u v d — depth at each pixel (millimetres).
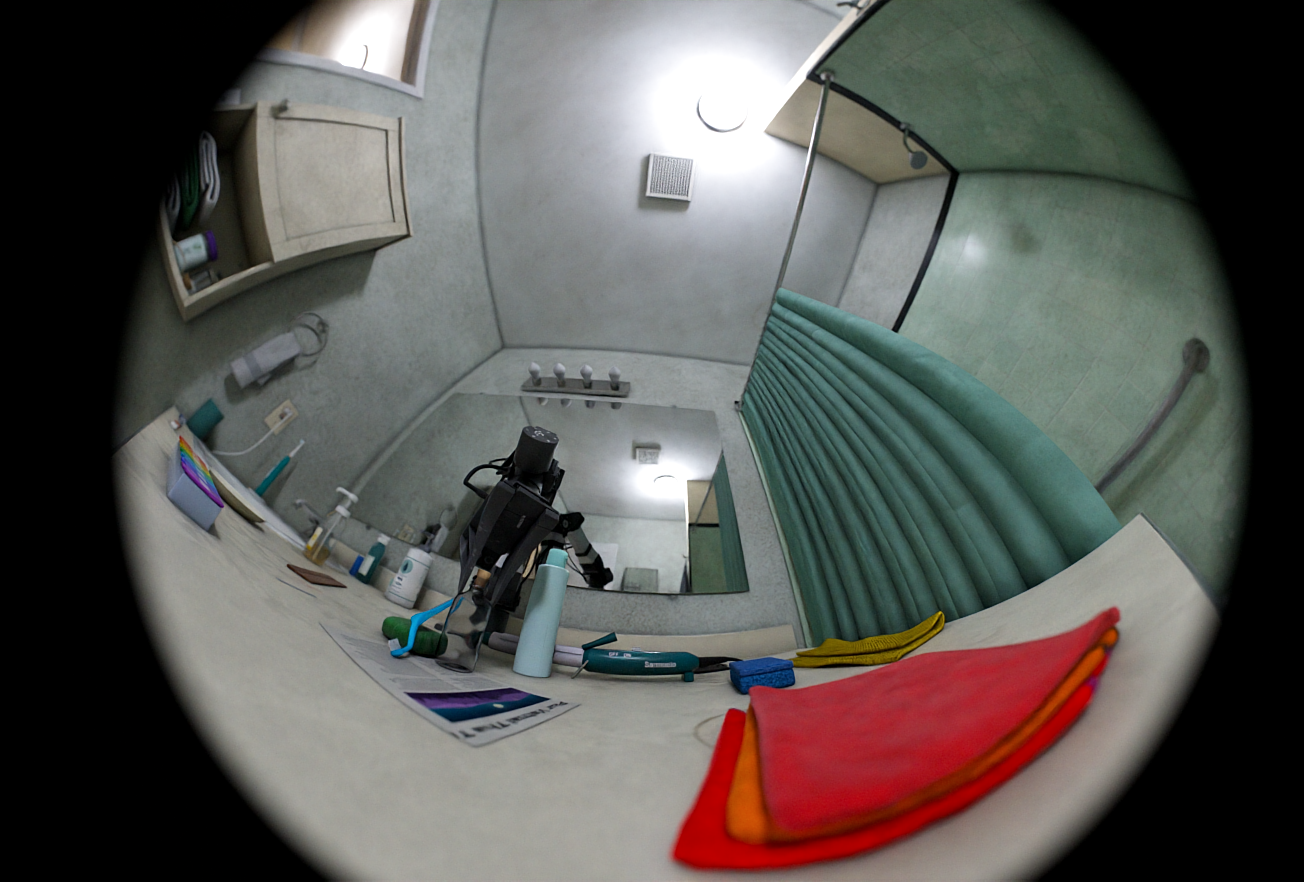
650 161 796
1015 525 114
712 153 779
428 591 351
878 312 1010
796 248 1127
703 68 419
